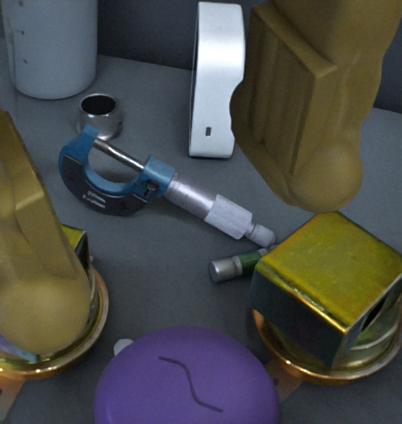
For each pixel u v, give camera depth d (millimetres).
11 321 121
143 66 575
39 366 340
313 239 348
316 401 360
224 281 416
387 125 542
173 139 508
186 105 540
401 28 523
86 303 127
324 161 138
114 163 485
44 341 122
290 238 348
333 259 340
